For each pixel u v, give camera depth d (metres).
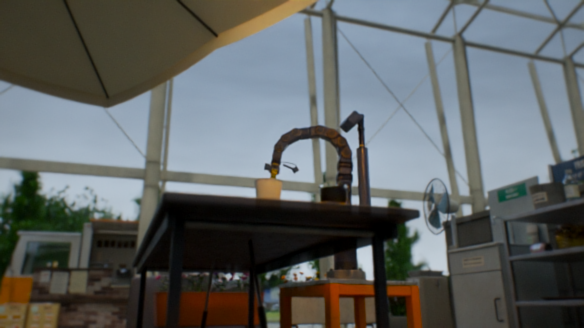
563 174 2.975
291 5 2.945
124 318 7.537
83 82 4.131
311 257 1.700
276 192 1.280
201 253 1.817
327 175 8.861
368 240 1.325
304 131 2.181
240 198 1.028
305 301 3.055
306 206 1.073
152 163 7.792
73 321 7.303
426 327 3.820
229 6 3.138
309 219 1.170
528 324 2.815
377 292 1.203
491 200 3.523
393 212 1.142
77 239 9.290
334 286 1.766
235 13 3.178
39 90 3.937
